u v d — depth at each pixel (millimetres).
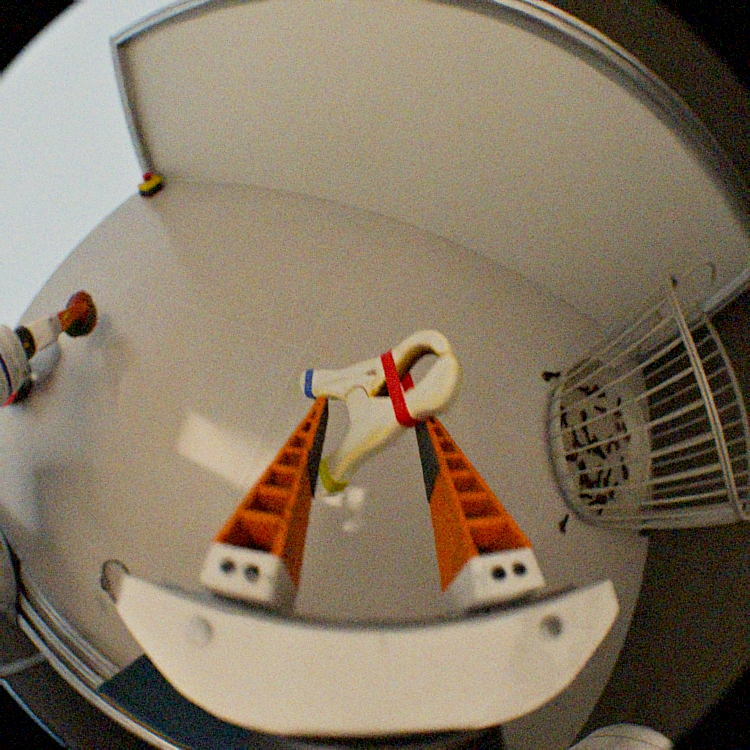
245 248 521
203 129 465
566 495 404
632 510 354
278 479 91
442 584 75
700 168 146
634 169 261
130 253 478
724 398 367
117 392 351
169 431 349
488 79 262
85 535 238
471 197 510
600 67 134
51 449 271
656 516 204
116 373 363
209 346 417
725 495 270
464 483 92
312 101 390
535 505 390
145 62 219
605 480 418
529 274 623
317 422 120
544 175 389
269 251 525
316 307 481
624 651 302
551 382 503
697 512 140
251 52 269
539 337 550
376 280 531
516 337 534
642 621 325
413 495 374
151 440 336
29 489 220
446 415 434
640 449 434
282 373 420
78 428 306
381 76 316
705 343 479
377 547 336
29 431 263
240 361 416
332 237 570
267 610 51
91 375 349
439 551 84
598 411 490
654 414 688
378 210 627
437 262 587
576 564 347
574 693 202
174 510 304
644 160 231
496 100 295
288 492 80
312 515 342
